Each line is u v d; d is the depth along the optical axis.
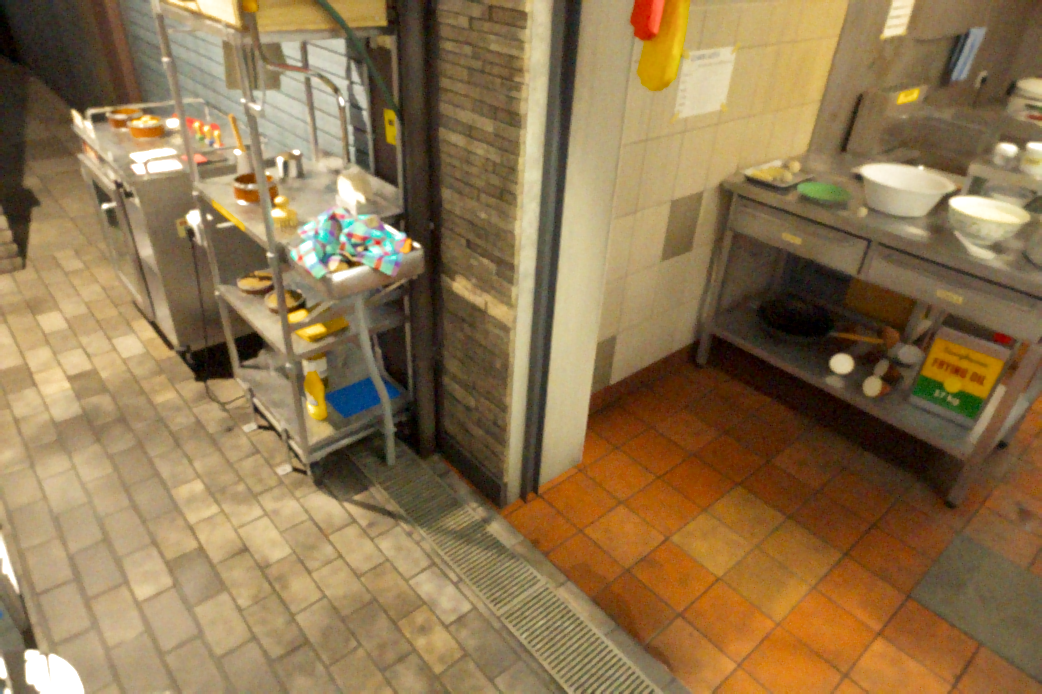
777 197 2.494
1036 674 1.906
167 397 2.742
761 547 2.237
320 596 1.995
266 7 1.556
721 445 2.666
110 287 3.478
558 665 1.859
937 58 3.521
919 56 3.364
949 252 2.122
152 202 2.444
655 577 2.112
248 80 1.625
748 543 2.250
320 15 1.643
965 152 3.055
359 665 1.819
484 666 1.836
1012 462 2.674
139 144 2.694
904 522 2.368
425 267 2.081
